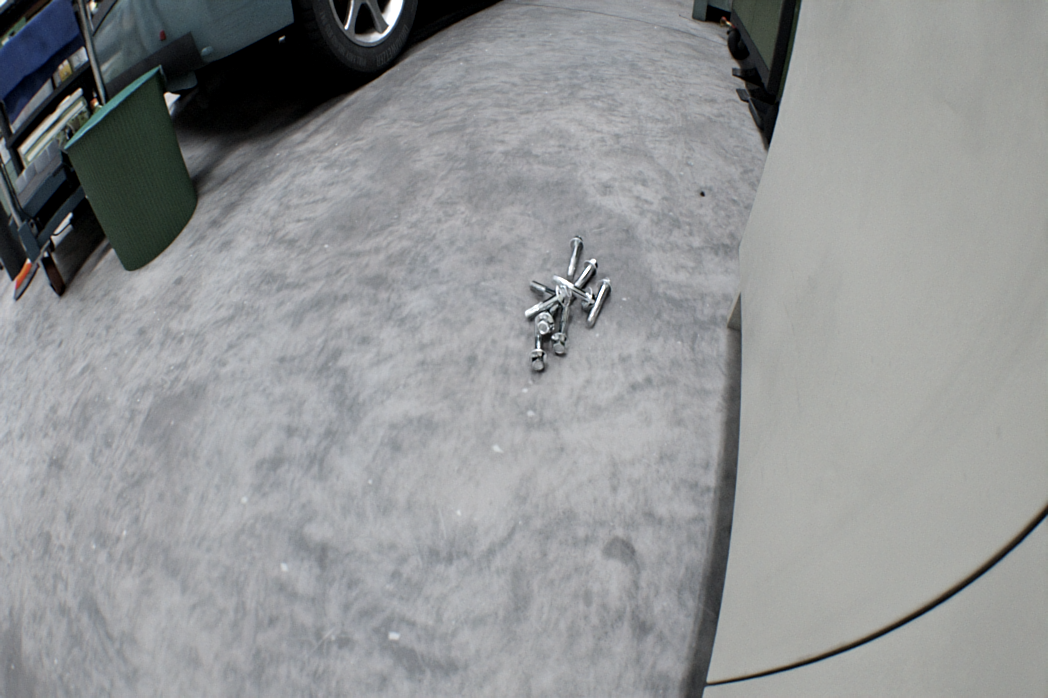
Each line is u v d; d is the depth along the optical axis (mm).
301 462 431
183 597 312
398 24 1237
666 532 372
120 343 554
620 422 454
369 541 379
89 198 546
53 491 342
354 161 862
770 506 213
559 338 505
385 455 439
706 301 563
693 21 1880
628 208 706
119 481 385
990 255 55
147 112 586
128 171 578
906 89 108
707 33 1709
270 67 1630
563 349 503
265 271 646
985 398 53
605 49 1348
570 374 498
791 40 649
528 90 1067
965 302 69
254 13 733
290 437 451
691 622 313
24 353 542
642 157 824
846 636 92
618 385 485
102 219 586
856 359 150
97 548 314
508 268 618
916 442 88
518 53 1303
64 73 1144
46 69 412
